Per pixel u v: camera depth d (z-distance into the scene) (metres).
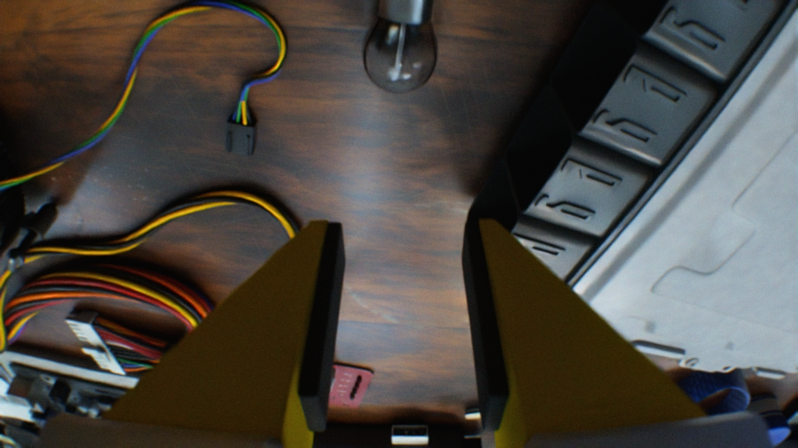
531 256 0.063
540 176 0.172
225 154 0.184
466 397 0.298
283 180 0.192
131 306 0.251
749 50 0.111
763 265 0.158
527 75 0.160
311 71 0.162
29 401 0.291
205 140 0.180
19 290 0.239
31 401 0.293
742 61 0.113
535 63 0.157
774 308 0.177
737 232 0.148
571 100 0.149
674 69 0.117
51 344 0.286
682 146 0.130
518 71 0.159
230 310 0.055
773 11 0.104
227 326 0.052
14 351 0.285
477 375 0.058
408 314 0.245
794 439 0.338
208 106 0.171
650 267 0.158
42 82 0.163
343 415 0.319
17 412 0.348
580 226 0.153
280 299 0.056
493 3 0.145
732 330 0.187
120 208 0.204
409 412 0.313
